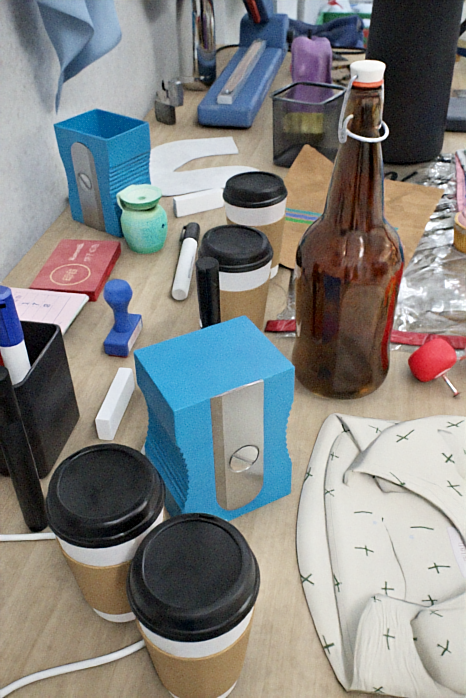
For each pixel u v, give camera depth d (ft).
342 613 1.354
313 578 1.428
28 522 1.517
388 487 1.593
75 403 1.782
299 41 3.514
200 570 1.061
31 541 1.523
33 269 2.463
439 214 2.755
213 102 3.510
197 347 1.435
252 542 1.511
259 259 1.852
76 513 1.154
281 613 1.374
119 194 2.458
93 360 2.037
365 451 1.664
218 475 1.446
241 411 1.365
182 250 2.461
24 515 1.507
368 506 1.568
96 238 2.642
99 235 2.661
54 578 1.447
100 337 2.128
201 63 3.957
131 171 2.574
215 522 1.118
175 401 1.301
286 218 2.742
